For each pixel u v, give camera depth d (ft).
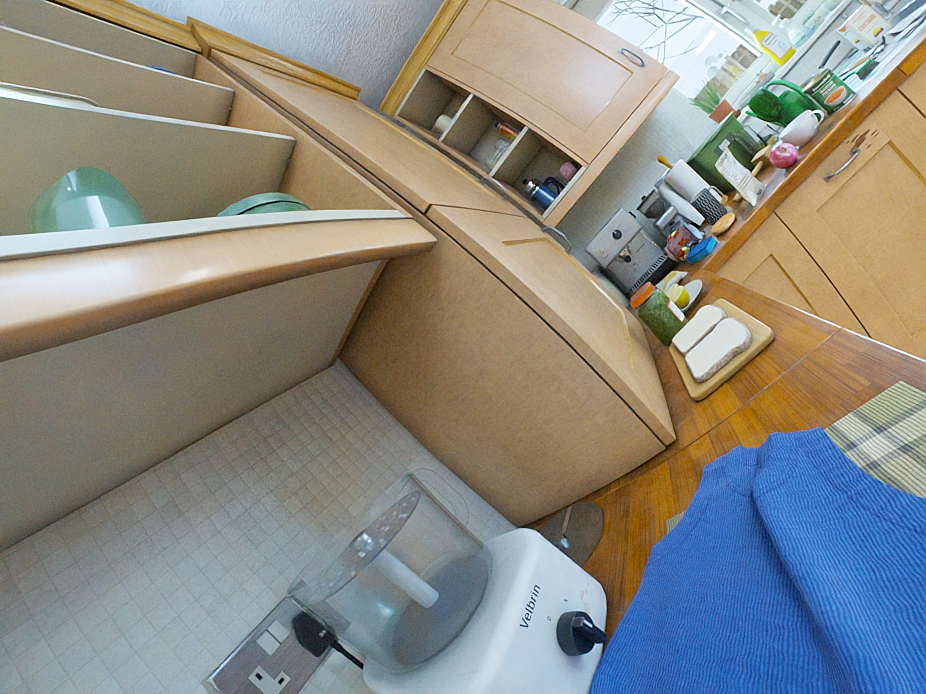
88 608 0.509
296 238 0.761
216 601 0.743
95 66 0.841
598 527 1.197
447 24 3.163
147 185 0.910
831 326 0.745
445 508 1.649
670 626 0.552
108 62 0.871
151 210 0.996
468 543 1.551
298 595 0.908
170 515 0.831
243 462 1.172
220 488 1.030
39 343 0.264
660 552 0.791
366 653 0.889
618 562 0.927
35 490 0.470
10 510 0.428
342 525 1.261
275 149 1.343
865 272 1.652
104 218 0.486
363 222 1.049
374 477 1.547
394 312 1.642
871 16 1.355
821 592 0.322
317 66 2.900
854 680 0.219
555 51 2.866
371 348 1.802
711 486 0.822
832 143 1.473
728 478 0.779
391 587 1.161
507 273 1.320
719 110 2.994
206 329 0.766
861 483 0.408
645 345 2.197
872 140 1.343
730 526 0.641
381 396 1.901
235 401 1.175
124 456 0.719
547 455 1.524
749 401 0.944
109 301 0.338
